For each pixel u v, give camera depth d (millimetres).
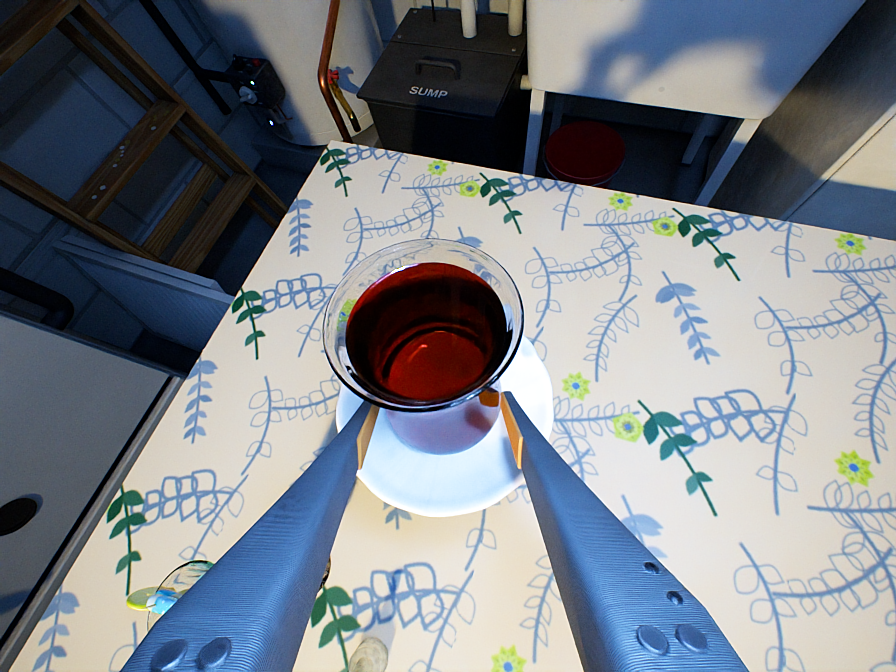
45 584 587
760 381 399
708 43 671
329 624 358
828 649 314
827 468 363
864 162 591
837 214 682
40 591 584
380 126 1173
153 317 1201
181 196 1148
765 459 371
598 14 687
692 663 57
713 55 685
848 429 374
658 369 415
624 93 802
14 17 779
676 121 1408
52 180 1017
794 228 462
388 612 356
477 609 350
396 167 570
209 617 62
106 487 636
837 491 355
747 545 347
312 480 100
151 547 401
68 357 528
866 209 656
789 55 648
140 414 649
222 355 480
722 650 59
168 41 1181
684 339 425
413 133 1152
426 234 517
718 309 434
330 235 534
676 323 433
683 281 451
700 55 692
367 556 376
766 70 679
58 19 795
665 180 1363
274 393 452
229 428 442
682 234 476
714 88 735
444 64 1044
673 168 1380
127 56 920
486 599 352
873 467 359
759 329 420
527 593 350
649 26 677
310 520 86
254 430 438
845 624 319
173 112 1003
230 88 1409
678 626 62
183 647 57
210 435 441
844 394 386
